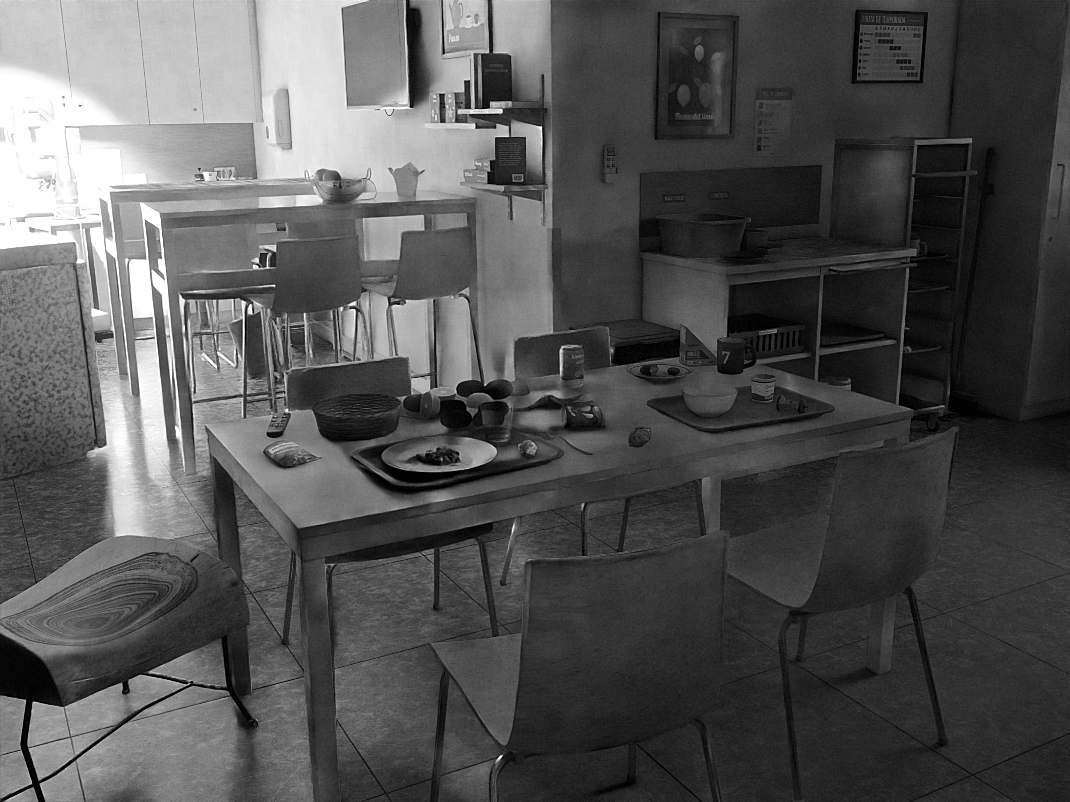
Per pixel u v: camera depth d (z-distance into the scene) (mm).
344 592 3426
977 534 3832
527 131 4456
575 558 1667
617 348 4155
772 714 2704
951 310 4880
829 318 5040
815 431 2565
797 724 2658
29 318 4500
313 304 4410
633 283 4633
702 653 1822
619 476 2316
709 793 2394
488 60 4386
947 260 4821
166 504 4227
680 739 2601
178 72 7628
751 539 2678
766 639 3088
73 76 7314
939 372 4988
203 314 7878
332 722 2108
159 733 2654
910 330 5108
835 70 4910
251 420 2690
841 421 2617
